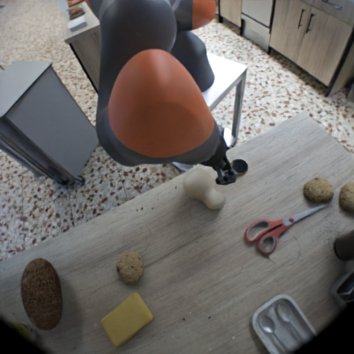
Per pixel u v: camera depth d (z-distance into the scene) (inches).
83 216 62.01
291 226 18.80
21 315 17.89
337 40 55.78
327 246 17.13
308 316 14.43
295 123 25.02
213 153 13.80
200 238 19.82
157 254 19.68
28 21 181.03
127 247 20.52
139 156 10.56
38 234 61.00
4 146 47.56
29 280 16.75
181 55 35.82
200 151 12.27
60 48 129.39
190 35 35.80
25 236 61.27
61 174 67.63
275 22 75.19
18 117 44.65
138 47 12.97
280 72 81.23
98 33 55.36
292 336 13.76
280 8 69.73
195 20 29.16
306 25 63.48
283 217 19.41
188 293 17.35
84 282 19.21
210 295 16.96
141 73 8.57
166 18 12.88
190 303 16.87
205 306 16.54
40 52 132.92
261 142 24.44
